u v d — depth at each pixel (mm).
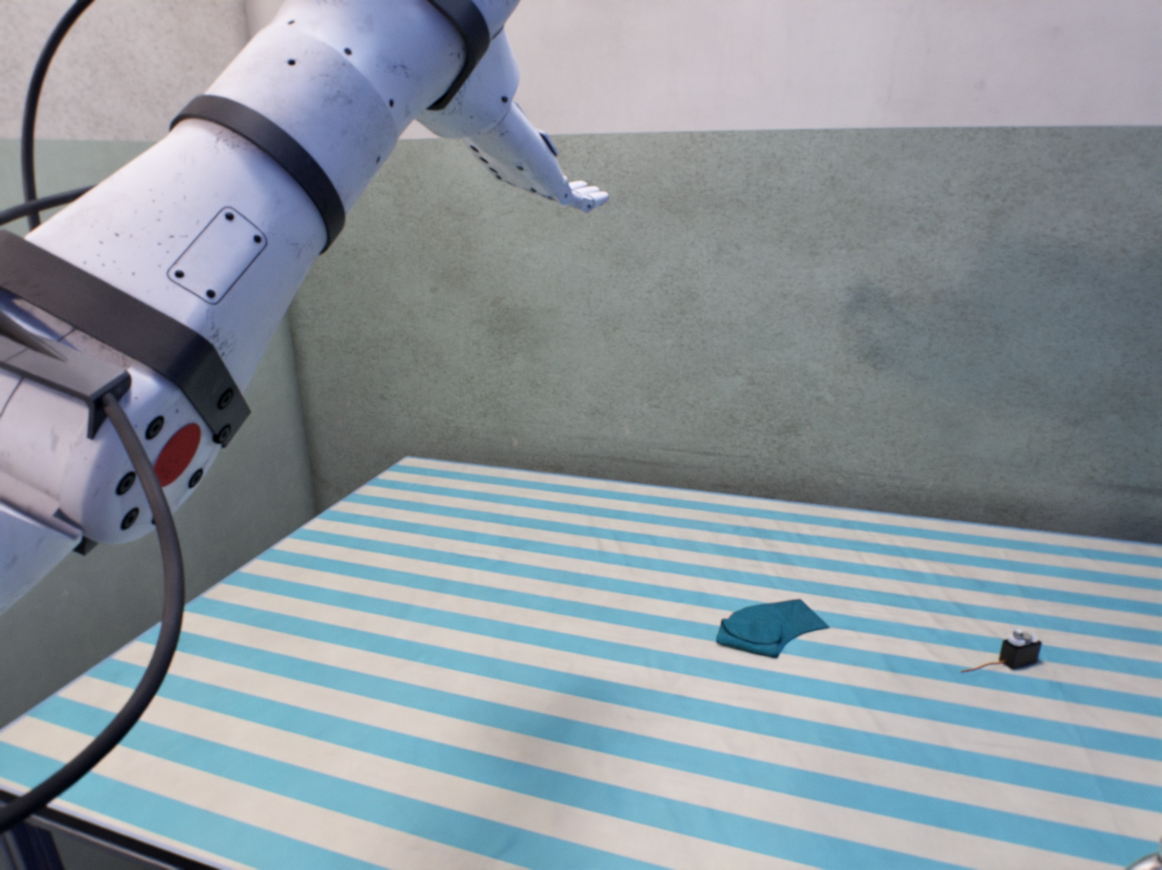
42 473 264
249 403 1464
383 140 362
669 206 1227
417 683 832
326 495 1677
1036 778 687
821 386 1247
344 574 1060
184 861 622
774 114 1131
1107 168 1019
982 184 1074
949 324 1152
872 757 718
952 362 1169
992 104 1037
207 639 913
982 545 1117
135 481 280
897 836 631
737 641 881
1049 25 985
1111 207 1032
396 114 365
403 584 1033
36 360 251
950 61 1036
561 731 759
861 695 804
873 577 1035
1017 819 644
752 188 1177
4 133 972
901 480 1257
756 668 851
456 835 639
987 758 713
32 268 271
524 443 1467
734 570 1059
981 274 1114
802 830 639
